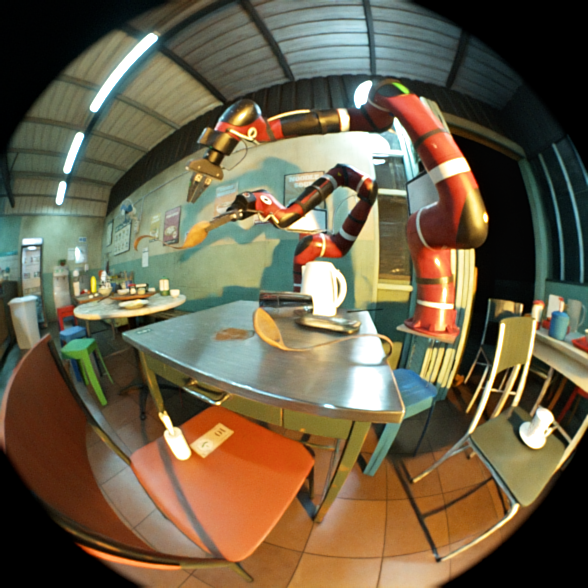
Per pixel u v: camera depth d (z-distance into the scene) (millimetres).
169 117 1494
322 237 933
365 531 262
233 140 344
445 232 312
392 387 243
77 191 1900
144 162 2192
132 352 1638
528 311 1760
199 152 1687
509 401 601
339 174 664
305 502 454
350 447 253
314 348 413
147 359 429
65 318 1184
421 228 385
